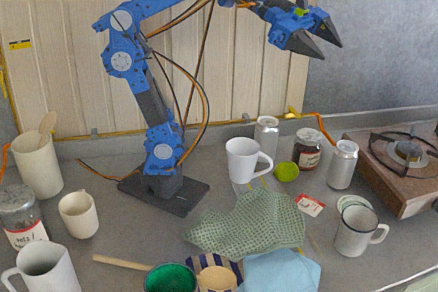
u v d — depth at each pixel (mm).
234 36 940
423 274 670
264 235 729
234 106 1051
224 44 940
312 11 636
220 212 833
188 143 1063
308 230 793
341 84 1094
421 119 1264
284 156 1044
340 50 1026
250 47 962
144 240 758
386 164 873
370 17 987
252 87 1031
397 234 771
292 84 1057
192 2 858
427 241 743
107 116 971
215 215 824
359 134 1011
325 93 1098
